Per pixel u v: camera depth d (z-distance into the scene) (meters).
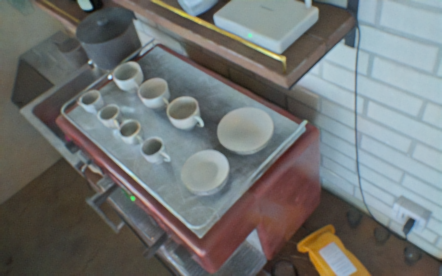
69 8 1.586
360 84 0.926
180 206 0.934
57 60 2.313
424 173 0.982
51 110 2.095
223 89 1.149
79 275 2.382
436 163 0.928
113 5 1.537
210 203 0.923
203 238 0.874
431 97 0.810
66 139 2.144
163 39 1.559
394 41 0.781
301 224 1.244
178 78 1.220
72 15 1.549
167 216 0.929
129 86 1.180
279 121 1.033
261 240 1.098
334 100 1.036
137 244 2.426
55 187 2.838
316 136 0.999
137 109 1.171
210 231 0.881
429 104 0.825
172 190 0.967
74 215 2.655
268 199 0.967
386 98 0.898
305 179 1.083
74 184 2.820
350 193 1.308
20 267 2.501
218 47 0.818
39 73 2.303
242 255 1.186
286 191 1.026
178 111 1.093
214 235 0.876
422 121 0.874
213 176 0.941
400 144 0.971
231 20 0.806
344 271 1.173
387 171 1.081
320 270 1.230
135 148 1.077
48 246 2.551
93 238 2.517
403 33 0.758
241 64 0.796
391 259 1.219
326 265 1.197
